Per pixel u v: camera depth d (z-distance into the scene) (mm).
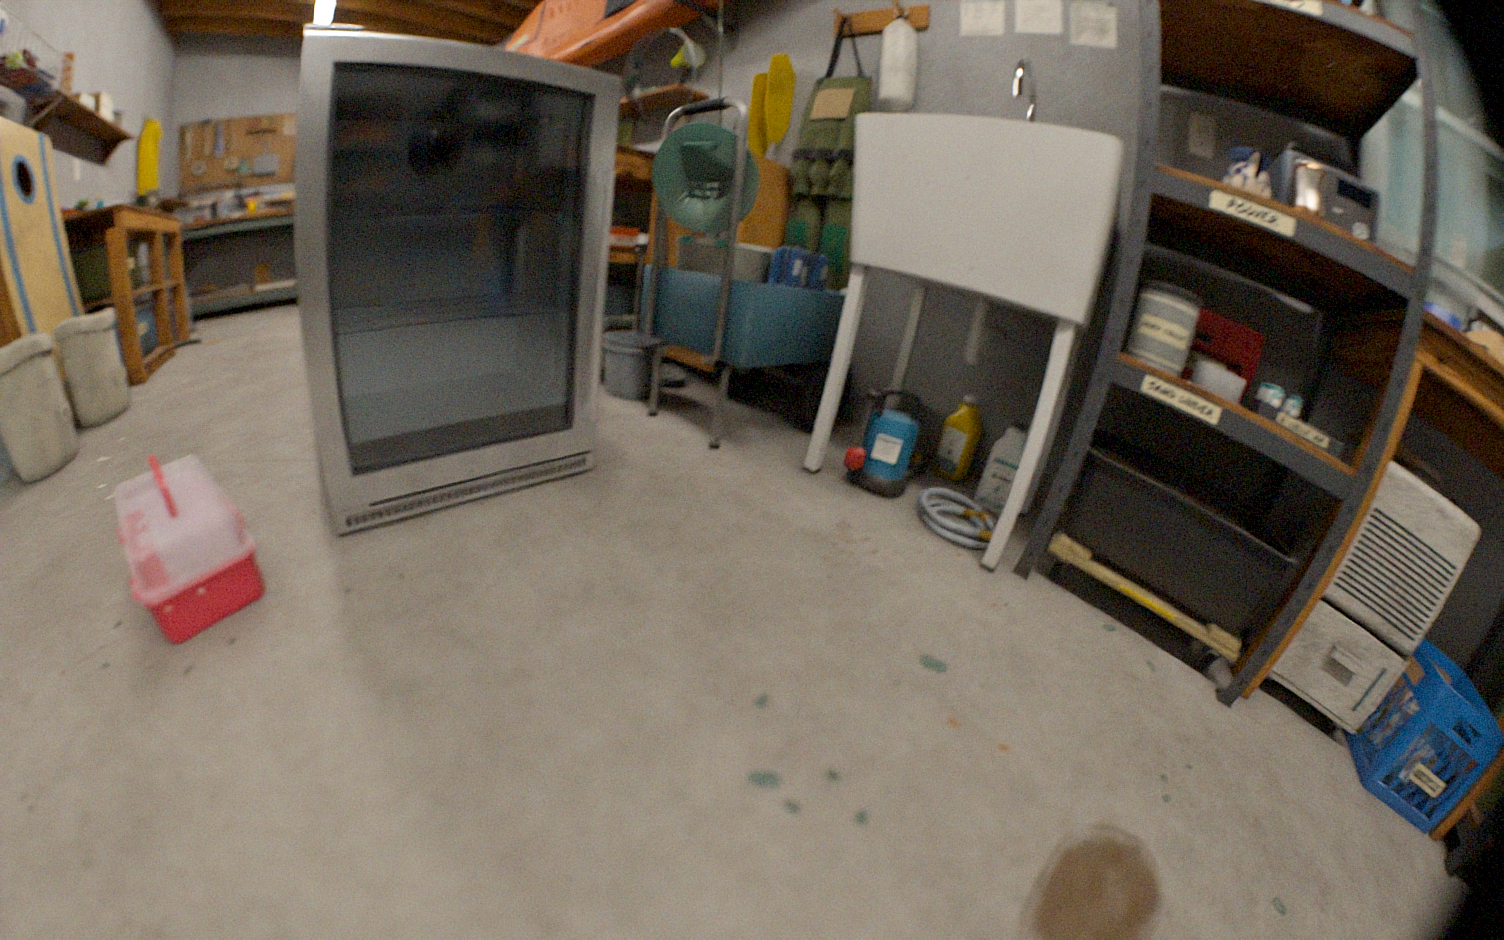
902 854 354
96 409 1059
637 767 461
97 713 332
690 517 935
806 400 1329
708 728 513
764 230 1514
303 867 292
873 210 833
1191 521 505
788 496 1046
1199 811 275
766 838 387
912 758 462
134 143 1762
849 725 514
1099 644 609
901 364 1271
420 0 2455
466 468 867
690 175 1011
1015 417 1133
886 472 1063
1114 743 421
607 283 2019
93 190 1359
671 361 2088
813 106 1278
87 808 233
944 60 937
